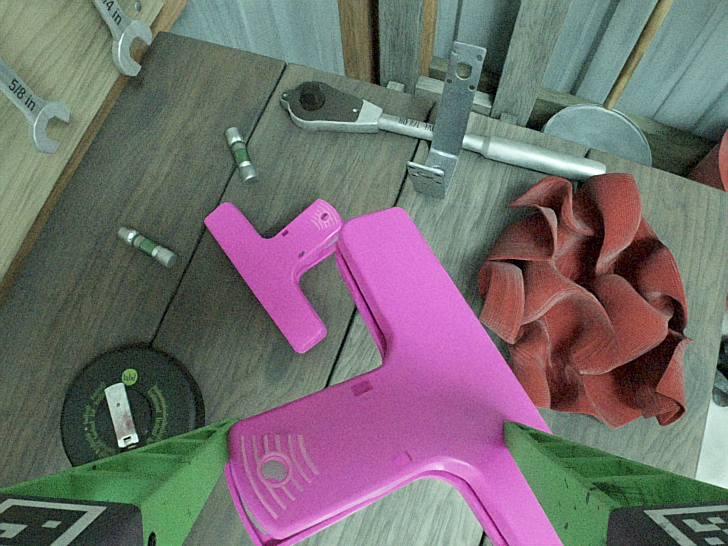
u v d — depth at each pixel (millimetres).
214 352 435
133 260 462
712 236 453
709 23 1013
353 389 163
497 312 385
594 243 440
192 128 502
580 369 396
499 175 476
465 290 445
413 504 394
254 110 506
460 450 155
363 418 153
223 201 477
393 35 1226
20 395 427
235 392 424
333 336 436
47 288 456
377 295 178
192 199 478
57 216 478
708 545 73
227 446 146
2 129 385
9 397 427
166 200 479
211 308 446
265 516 132
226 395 424
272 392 423
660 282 383
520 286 389
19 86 356
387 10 1161
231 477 164
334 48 1219
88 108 469
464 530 387
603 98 1314
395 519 391
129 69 454
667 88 1210
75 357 436
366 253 186
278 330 439
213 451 132
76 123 460
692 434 402
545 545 145
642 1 1029
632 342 384
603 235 428
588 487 99
